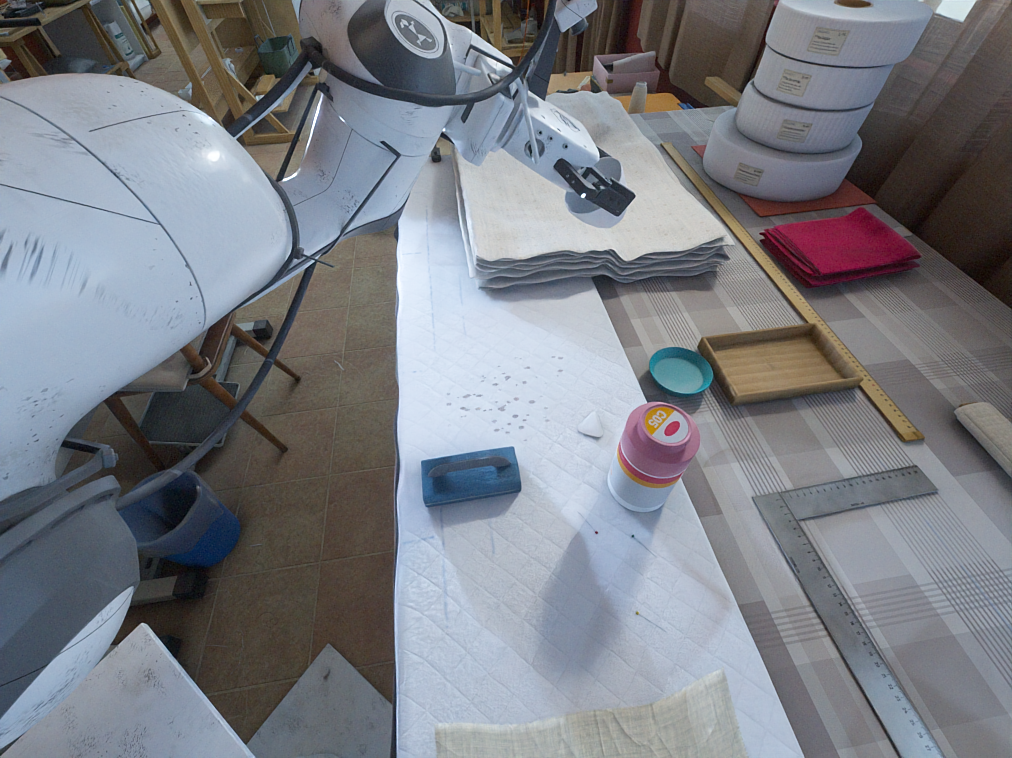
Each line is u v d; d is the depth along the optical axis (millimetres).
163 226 166
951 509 582
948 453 632
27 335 137
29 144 141
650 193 985
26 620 152
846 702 456
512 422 655
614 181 488
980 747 431
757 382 711
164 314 174
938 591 520
